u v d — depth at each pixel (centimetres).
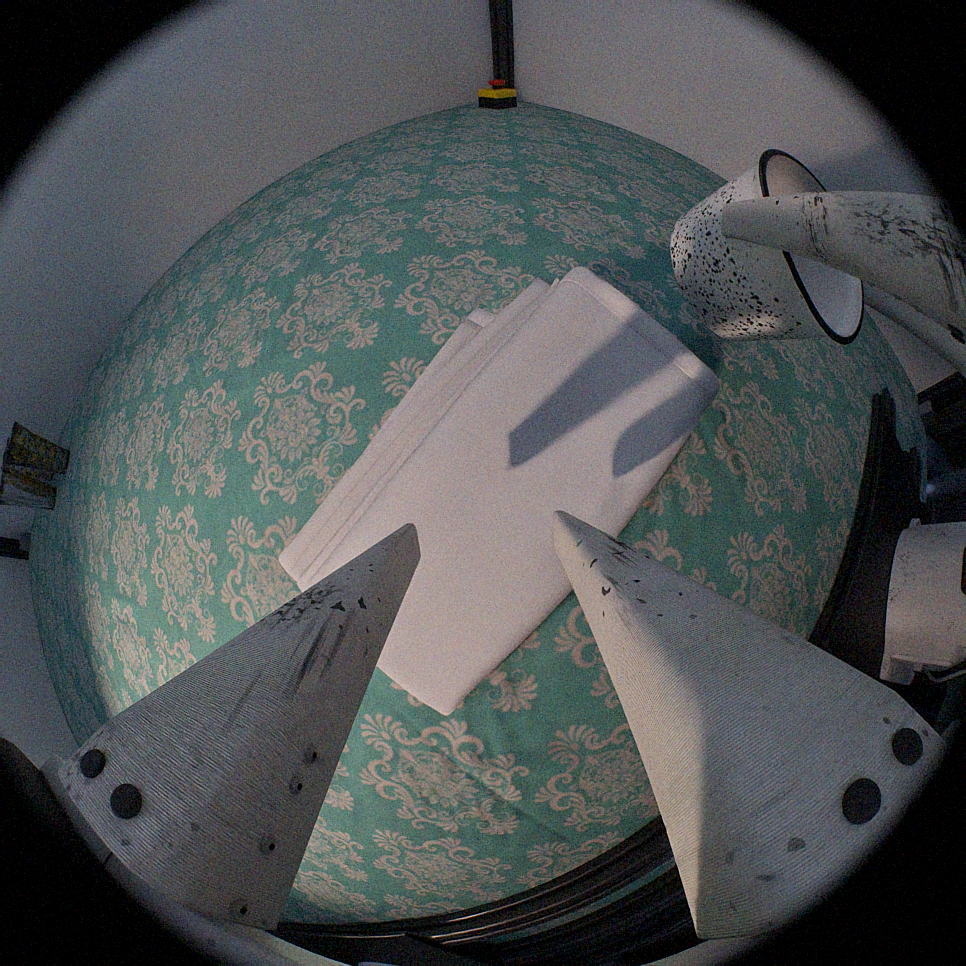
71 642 17.4
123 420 23.9
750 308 8.6
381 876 11.0
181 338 25.3
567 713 14.7
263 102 18.5
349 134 35.4
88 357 27.7
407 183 27.9
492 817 12.9
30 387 16.6
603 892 7.3
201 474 20.3
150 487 20.8
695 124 22.1
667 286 21.0
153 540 19.5
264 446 20.2
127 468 21.9
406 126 36.9
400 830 12.8
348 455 19.4
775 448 17.0
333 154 35.5
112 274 22.8
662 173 27.3
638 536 16.8
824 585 13.8
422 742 14.8
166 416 22.5
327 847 12.0
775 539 15.5
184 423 21.9
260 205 32.5
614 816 11.9
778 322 7.8
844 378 17.6
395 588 7.3
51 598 19.6
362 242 24.9
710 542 16.2
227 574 18.2
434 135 33.4
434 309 21.6
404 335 21.2
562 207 24.4
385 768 14.4
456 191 26.3
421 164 29.4
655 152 30.0
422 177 28.1
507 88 33.5
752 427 17.6
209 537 19.0
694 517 16.7
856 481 15.1
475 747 14.6
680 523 16.7
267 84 15.5
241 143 23.5
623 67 18.7
